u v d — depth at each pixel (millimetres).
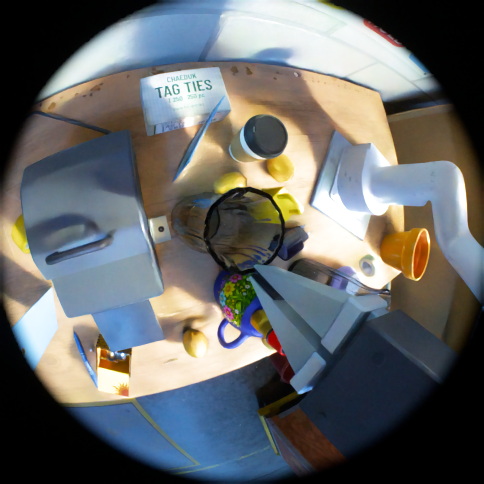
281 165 363
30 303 247
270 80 379
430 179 256
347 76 466
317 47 323
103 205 192
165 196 337
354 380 72
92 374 296
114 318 267
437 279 679
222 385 1476
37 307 204
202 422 1453
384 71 392
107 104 273
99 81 256
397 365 59
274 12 208
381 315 88
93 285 219
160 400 1290
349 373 75
